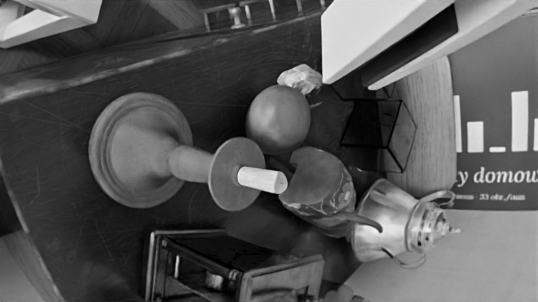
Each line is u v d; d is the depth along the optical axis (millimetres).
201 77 391
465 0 67
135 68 341
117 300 287
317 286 276
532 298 355
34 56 1050
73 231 275
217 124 398
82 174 292
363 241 503
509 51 486
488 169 524
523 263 440
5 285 614
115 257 297
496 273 450
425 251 475
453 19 68
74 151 290
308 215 403
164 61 363
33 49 1050
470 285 451
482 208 533
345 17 85
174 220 346
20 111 263
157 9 1378
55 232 264
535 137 466
